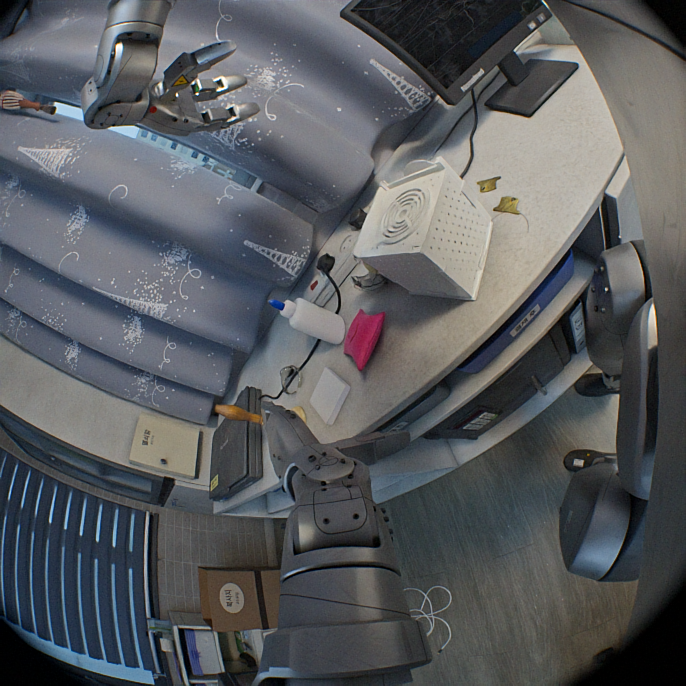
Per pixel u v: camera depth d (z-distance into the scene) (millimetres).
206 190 458
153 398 800
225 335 645
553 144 187
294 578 69
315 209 599
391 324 352
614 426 368
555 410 564
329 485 141
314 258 727
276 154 408
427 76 234
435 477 759
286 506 732
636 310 109
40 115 197
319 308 432
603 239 180
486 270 247
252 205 522
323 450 181
